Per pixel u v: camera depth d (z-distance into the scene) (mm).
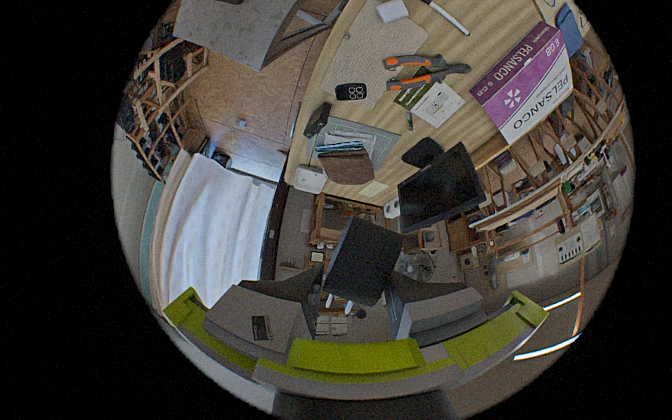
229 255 1019
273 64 802
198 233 846
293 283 66
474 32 189
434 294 60
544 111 237
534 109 241
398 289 69
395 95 326
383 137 426
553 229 1523
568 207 665
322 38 723
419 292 63
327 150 408
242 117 1108
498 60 224
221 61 635
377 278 89
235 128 1192
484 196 279
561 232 564
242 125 1165
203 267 756
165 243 398
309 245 1696
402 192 499
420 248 2181
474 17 162
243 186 1452
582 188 971
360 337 1375
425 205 405
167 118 487
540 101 218
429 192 408
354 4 167
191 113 875
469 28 184
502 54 210
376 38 221
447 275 2695
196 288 550
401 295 62
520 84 202
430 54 245
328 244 1556
